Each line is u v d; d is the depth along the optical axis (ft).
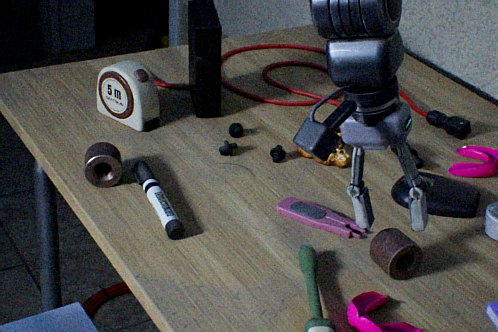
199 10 3.505
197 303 2.611
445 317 2.622
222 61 4.110
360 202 2.684
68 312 2.971
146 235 2.891
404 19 4.477
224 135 3.500
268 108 3.723
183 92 3.809
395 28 2.374
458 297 2.706
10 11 9.572
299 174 3.274
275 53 4.223
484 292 2.734
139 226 2.933
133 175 3.205
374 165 3.361
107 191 3.105
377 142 2.522
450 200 3.089
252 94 3.783
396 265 2.765
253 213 3.035
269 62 4.129
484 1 3.989
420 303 2.670
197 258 2.799
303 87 3.917
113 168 3.092
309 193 3.165
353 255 2.858
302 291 2.686
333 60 2.417
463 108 3.818
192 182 3.186
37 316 2.947
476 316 2.635
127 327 6.253
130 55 4.110
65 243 7.062
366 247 2.900
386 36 2.384
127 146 3.384
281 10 5.454
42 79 3.840
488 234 2.981
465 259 2.875
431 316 2.622
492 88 4.053
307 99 3.816
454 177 3.316
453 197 3.102
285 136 3.520
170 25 6.785
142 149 3.370
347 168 3.330
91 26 10.228
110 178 3.109
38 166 3.761
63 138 3.410
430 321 2.602
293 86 3.920
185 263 2.773
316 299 2.570
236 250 2.846
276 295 2.662
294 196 3.142
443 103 3.851
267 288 2.689
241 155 3.372
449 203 3.080
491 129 3.664
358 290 2.705
